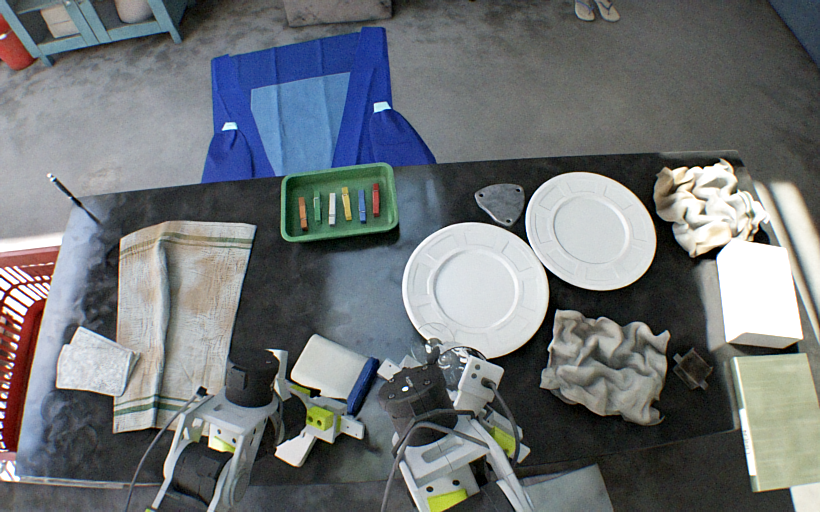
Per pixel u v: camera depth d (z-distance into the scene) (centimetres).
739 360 81.7
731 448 142.7
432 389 40.5
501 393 82.2
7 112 219.6
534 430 79.1
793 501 133.1
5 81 232.2
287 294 91.0
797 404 77.2
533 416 80.2
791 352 84.2
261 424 50.8
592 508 76.8
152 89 221.8
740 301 82.8
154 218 99.2
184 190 102.7
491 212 98.7
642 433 78.3
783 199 189.9
